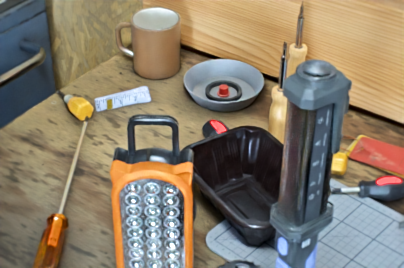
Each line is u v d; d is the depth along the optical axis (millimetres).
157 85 1333
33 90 1608
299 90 704
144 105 1285
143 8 1441
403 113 1230
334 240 1035
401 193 1085
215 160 1109
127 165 855
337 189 1095
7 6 1492
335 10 1210
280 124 1151
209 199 1073
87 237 1039
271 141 1103
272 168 1101
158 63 1326
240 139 1126
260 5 1287
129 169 850
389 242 1033
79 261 1004
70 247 1024
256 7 1293
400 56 1184
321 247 1024
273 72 1339
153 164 849
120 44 1365
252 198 1095
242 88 1324
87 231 1048
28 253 1014
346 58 1241
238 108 1267
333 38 1237
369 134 1228
